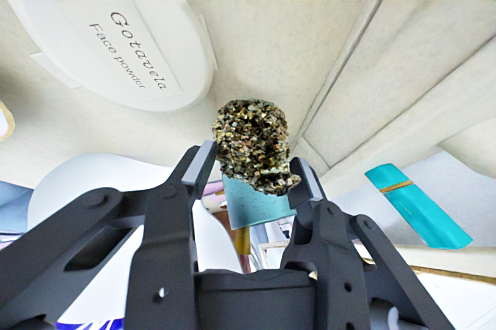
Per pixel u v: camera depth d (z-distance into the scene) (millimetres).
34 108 72
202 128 122
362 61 75
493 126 64
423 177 154
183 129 118
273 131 84
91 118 88
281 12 62
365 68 75
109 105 83
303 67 92
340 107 98
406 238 182
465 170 120
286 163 79
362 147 80
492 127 64
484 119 66
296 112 131
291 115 133
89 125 92
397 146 70
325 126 117
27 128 80
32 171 114
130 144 118
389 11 56
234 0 55
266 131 83
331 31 74
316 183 69
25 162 103
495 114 63
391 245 51
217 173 211
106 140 107
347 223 59
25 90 63
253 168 74
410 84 58
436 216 75
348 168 94
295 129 156
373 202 223
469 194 120
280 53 80
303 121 146
